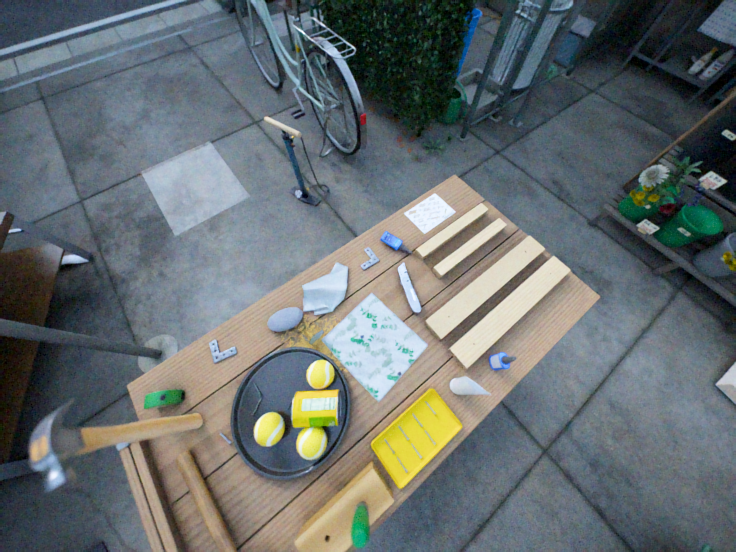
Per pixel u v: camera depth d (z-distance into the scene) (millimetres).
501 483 1188
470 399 647
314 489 568
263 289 1570
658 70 2615
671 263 1537
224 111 2254
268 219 1784
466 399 647
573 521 1133
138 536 1094
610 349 1446
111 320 1479
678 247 1544
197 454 592
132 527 1106
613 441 1262
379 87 1968
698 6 2349
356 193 1888
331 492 566
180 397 628
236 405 626
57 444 328
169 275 1601
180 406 632
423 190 1908
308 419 563
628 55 2724
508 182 1951
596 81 2514
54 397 1310
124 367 1375
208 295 1550
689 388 1365
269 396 643
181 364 672
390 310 738
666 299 1575
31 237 1702
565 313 742
